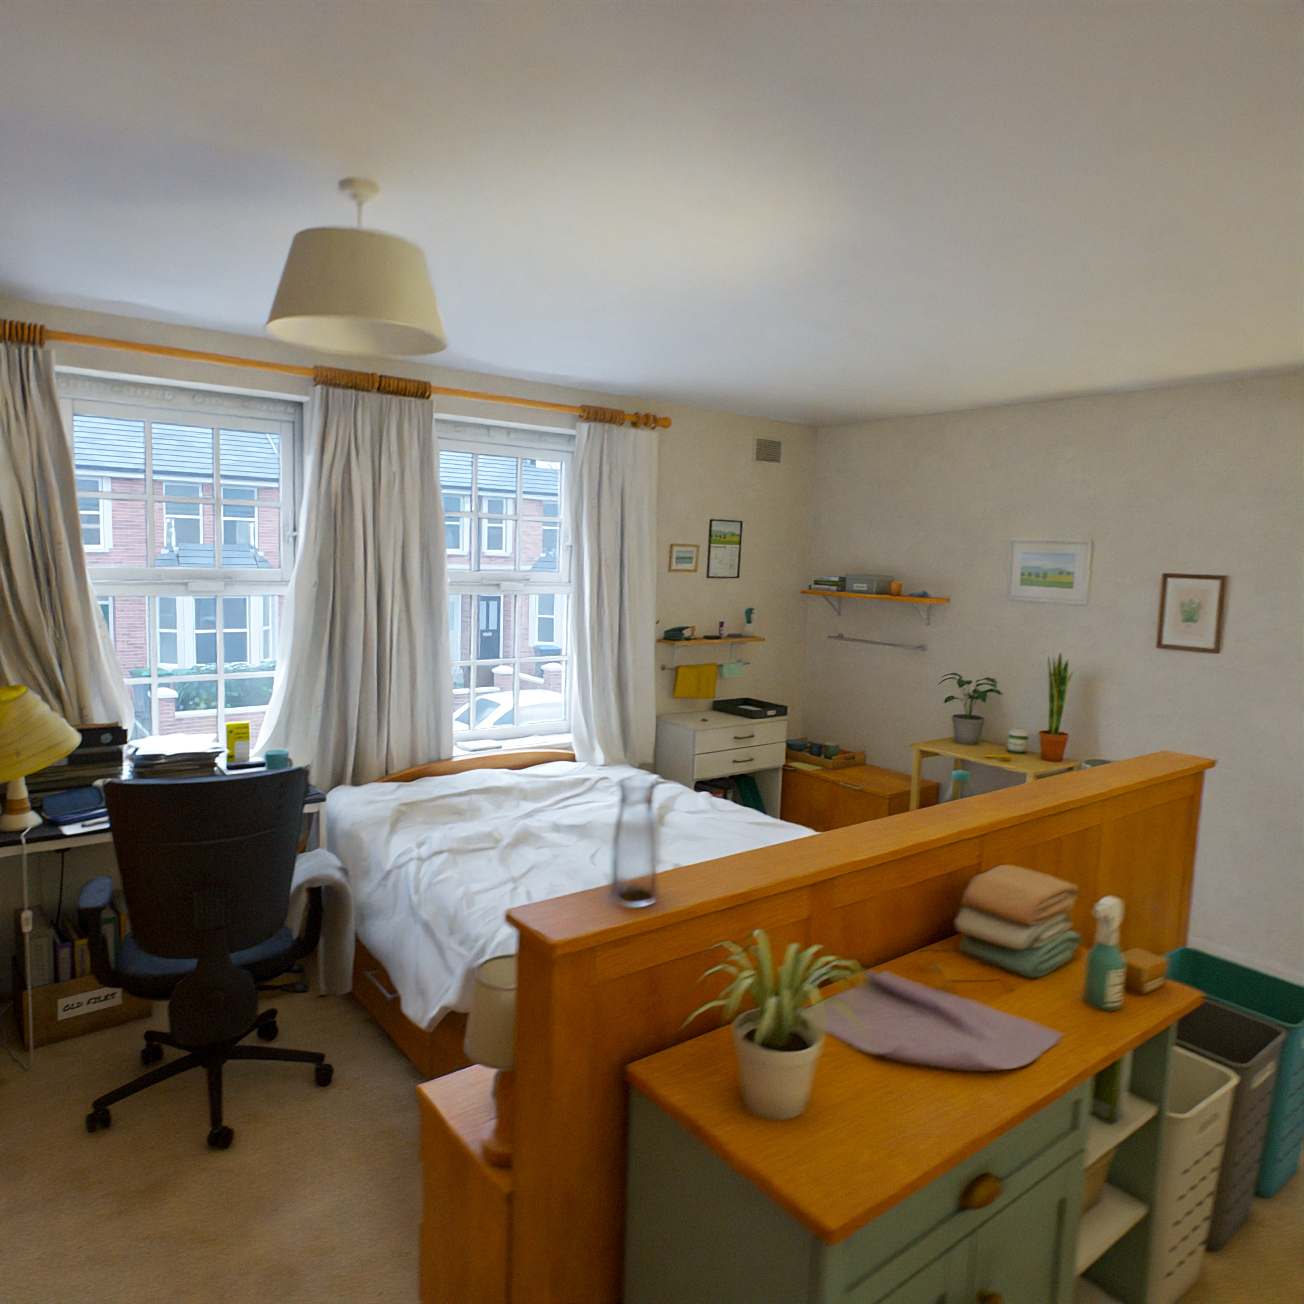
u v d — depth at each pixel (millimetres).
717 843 3239
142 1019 3080
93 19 1347
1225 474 3684
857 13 1267
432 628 3999
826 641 5398
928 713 4851
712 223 2101
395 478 3749
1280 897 3586
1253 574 3618
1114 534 4043
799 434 5306
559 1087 1437
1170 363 3391
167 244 2390
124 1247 2098
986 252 2235
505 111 1590
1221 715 3729
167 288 2823
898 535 4961
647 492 4512
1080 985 1820
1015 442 4400
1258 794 3634
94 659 3159
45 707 2747
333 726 3688
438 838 3065
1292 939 3559
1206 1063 2120
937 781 4822
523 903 2628
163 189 2007
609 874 2884
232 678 3707
